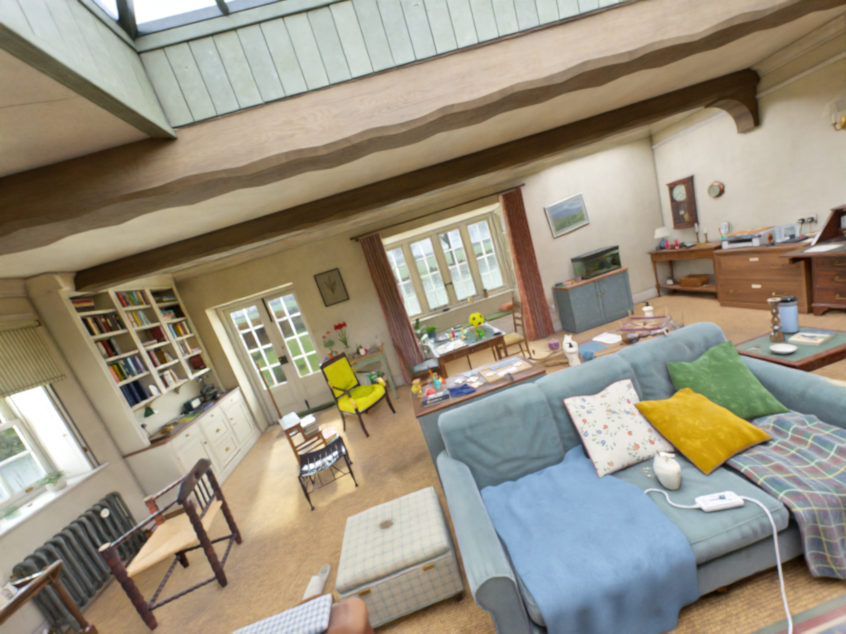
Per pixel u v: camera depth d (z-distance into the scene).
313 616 1.135
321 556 2.209
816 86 3.065
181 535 2.223
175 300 4.258
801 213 3.459
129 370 3.258
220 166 1.473
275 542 2.486
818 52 2.987
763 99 3.458
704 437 1.495
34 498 2.586
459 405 2.035
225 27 1.362
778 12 1.753
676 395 1.751
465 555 1.268
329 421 4.497
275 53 1.411
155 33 1.337
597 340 2.448
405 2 1.441
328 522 2.514
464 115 1.649
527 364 2.207
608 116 3.297
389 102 1.517
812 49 3.016
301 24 1.405
